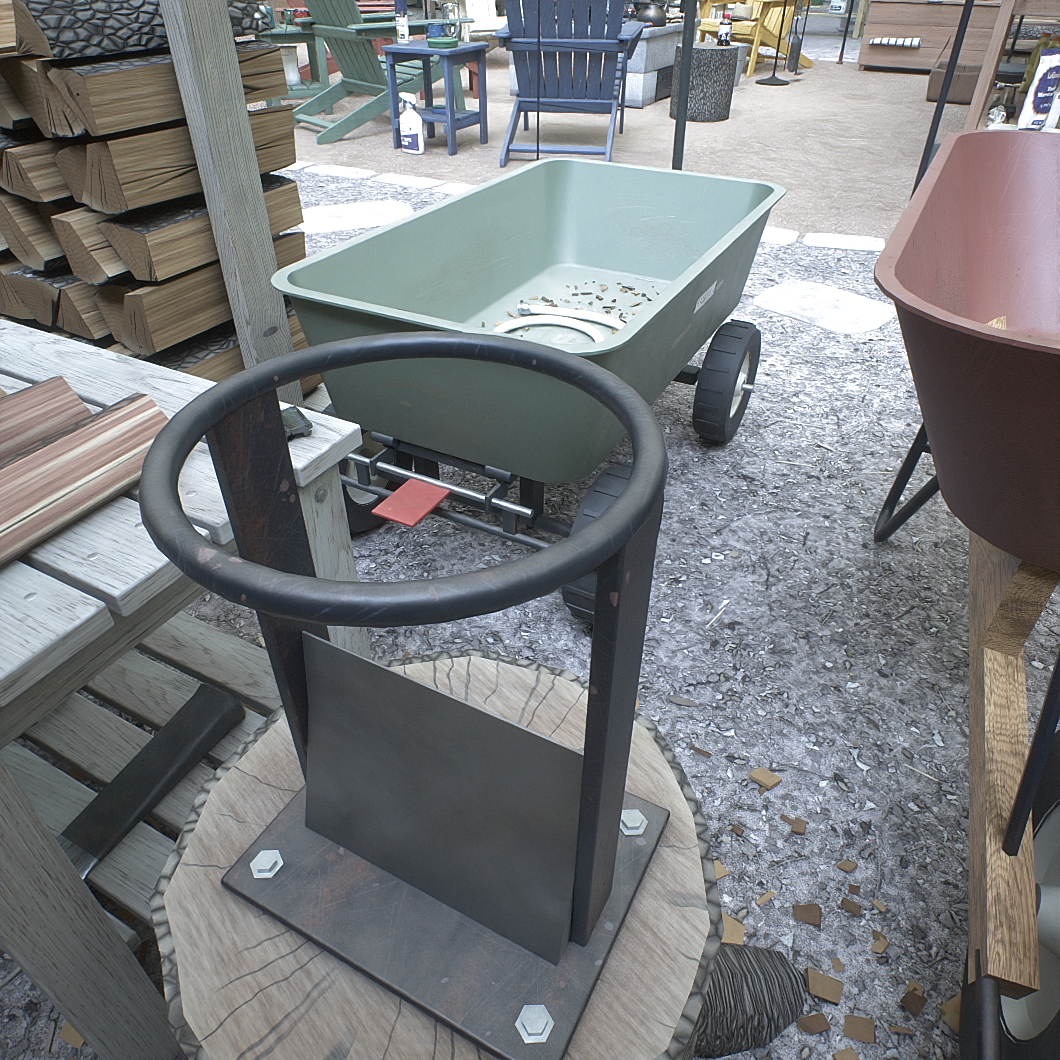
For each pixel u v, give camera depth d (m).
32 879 0.538
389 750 0.448
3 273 1.319
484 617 1.249
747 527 1.441
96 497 0.580
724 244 1.199
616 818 0.410
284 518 0.400
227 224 1.202
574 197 1.690
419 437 1.124
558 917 0.425
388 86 3.868
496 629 1.227
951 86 5.193
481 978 0.432
